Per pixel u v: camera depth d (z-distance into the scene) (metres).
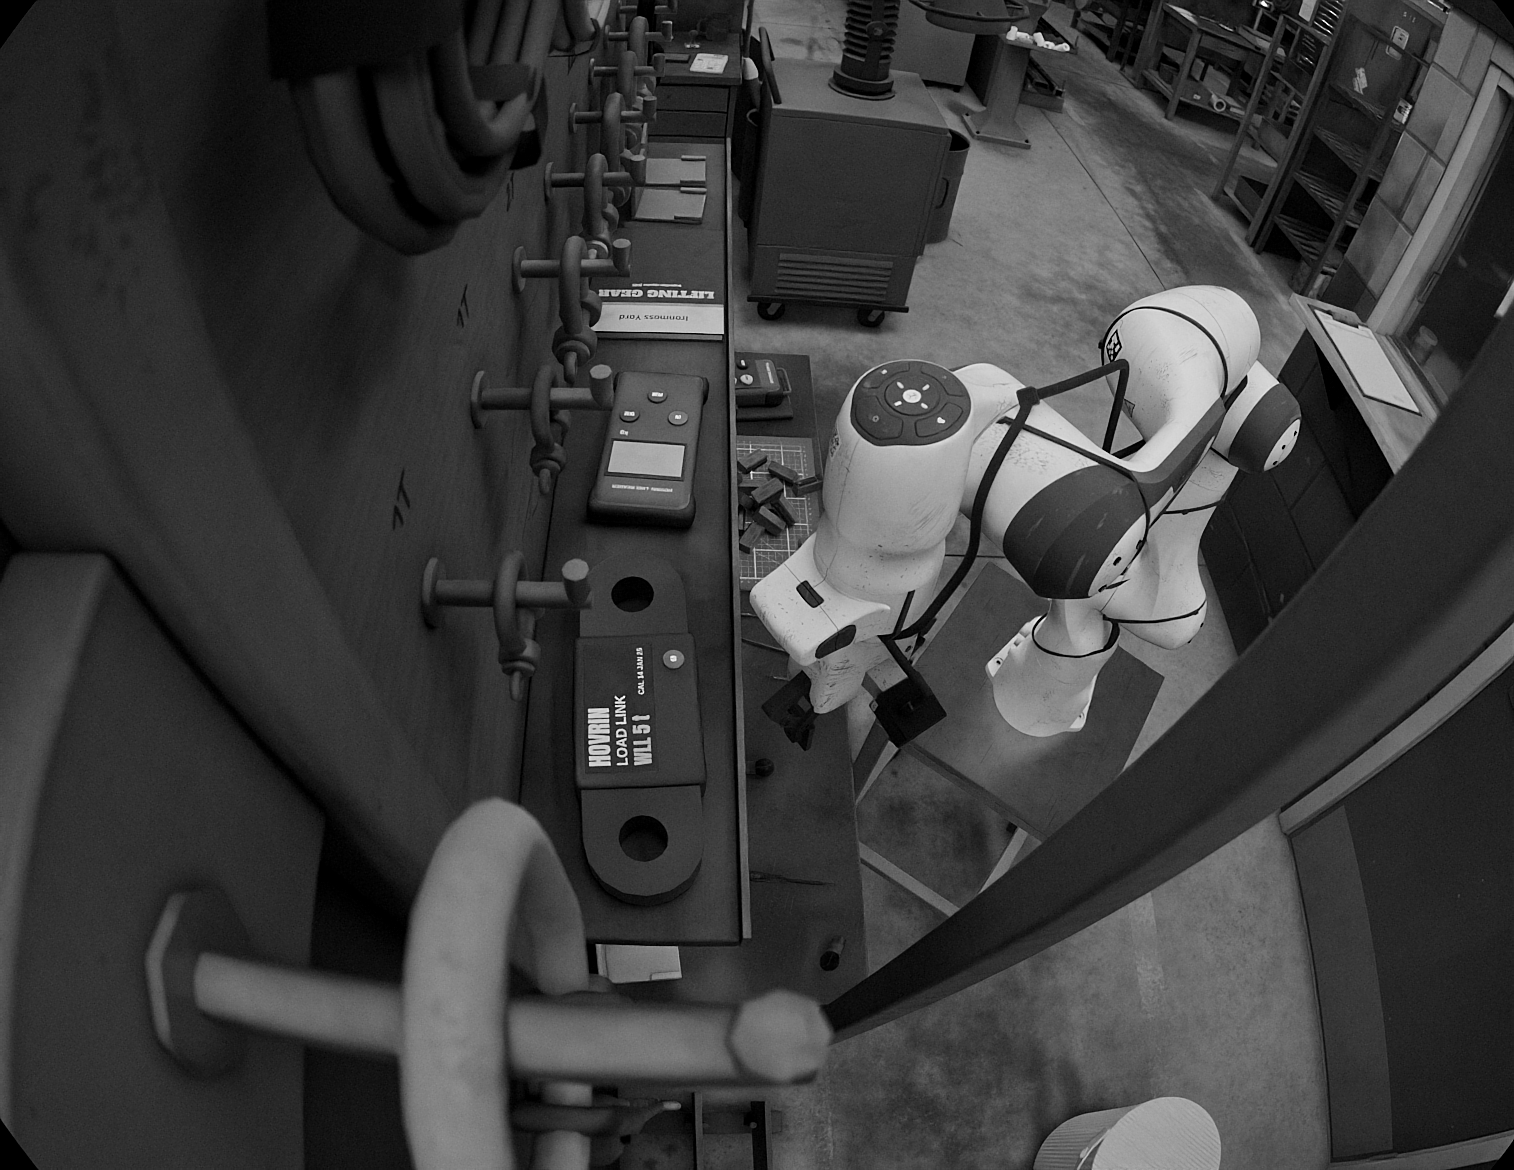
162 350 0.105
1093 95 5.073
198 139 0.131
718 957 0.913
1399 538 0.161
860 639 0.579
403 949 0.340
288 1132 0.142
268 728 0.161
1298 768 0.214
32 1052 0.065
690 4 2.454
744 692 1.116
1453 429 0.139
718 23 2.412
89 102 0.068
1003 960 0.447
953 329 3.038
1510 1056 0.924
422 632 0.351
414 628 0.339
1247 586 2.269
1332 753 0.208
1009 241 3.496
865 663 0.643
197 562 0.123
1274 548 2.134
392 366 0.293
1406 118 2.986
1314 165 3.442
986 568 1.451
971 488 0.533
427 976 0.112
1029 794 1.214
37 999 0.070
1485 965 1.104
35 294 0.069
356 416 0.260
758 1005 0.119
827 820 1.024
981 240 3.464
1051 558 0.493
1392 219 1.474
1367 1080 1.374
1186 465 0.542
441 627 0.383
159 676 0.122
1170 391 0.582
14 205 0.059
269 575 0.154
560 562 0.695
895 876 1.661
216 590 0.130
